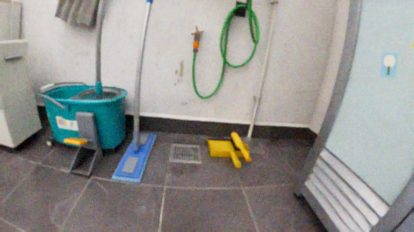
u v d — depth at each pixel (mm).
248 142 962
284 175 701
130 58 761
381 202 232
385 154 249
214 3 719
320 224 438
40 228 241
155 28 726
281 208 515
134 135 656
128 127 887
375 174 264
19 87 437
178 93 867
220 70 853
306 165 516
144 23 582
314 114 1031
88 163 557
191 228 412
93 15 638
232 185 613
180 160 708
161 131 925
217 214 475
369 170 283
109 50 725
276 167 755
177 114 910
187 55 801
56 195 365
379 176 253
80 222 323
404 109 212
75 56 695
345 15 723
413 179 166
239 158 796
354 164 332
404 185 186
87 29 658
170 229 396
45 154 508
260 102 953
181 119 914
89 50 702
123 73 782
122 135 714
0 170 309
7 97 370
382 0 230
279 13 773
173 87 852
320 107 976
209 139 925
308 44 857
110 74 771
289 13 777
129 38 722
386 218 198
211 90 887
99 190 456
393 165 223
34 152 488
